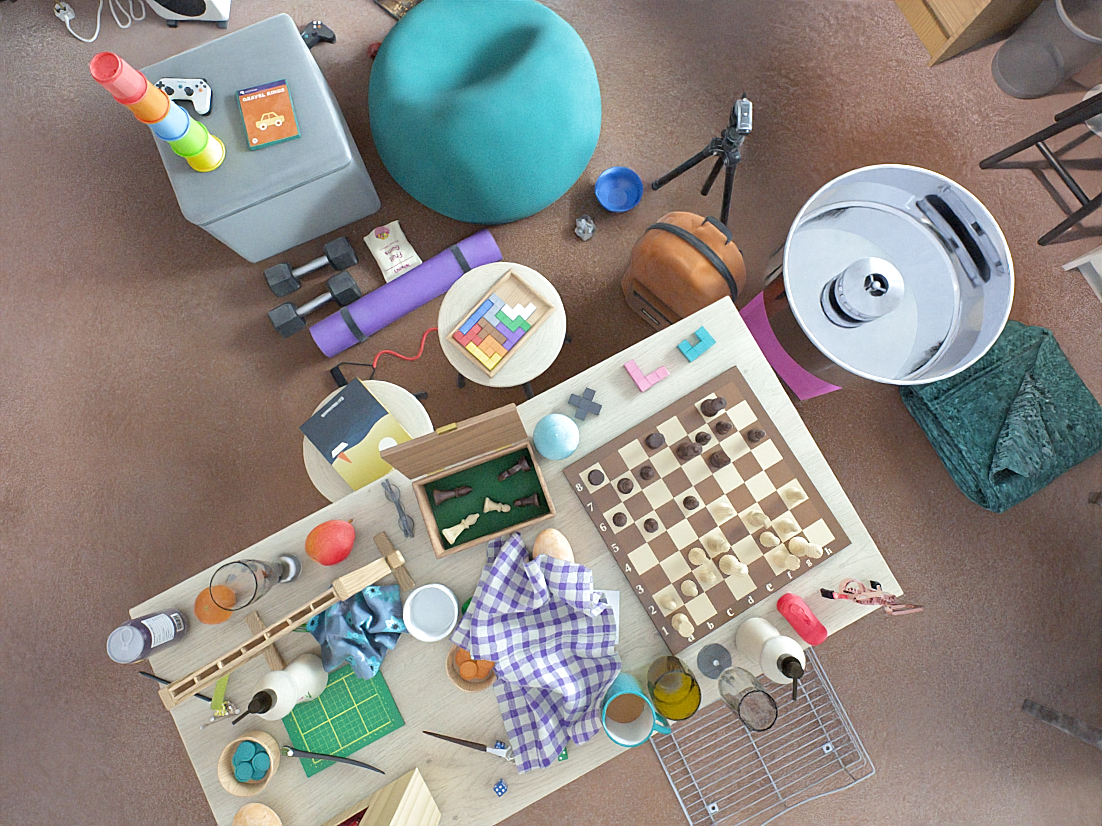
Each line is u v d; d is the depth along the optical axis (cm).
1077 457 166.6
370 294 176.1
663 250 142.5
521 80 145.8
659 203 188.9
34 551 176.7
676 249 141.4
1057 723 156.8
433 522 100.6
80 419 181.7
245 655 75.2
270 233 174.5
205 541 176.6
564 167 164.8
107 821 166.9
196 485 178.8
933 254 151.0
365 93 194.8
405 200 189.9
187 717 99.2
